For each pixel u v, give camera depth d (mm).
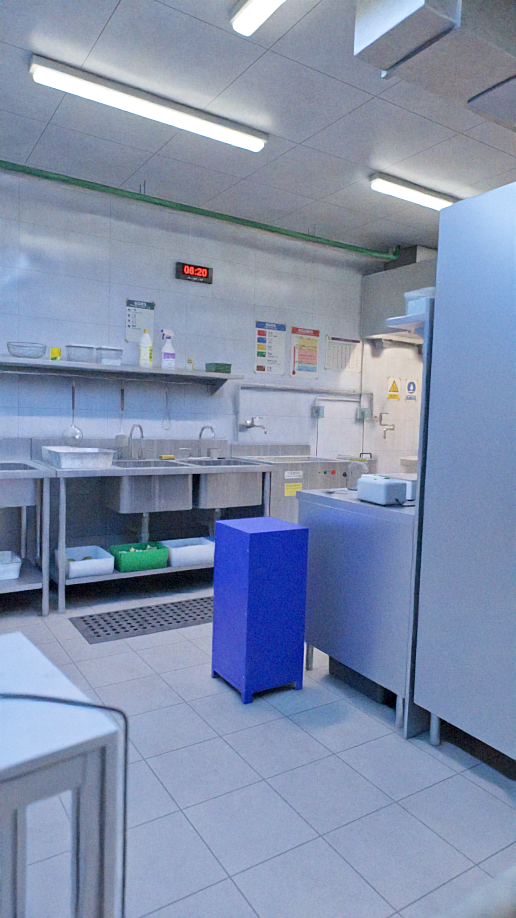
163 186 3915
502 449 1872
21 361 3584
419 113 2877
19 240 3803
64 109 2952
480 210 1932
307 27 2270
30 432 3931
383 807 1821
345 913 1426
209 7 2176
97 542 4235
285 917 1409
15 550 3938
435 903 1464
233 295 4674
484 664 1937
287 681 2548
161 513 4486
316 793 1878
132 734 2185
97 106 2912
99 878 689
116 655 2886
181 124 2912
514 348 1833
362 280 5378
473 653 1972
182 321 4457
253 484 4128
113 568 3729
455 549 2031
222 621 2592
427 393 2131
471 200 1961
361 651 2417
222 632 2593
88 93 2656
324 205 4166
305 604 2568
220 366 4399
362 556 2406
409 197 3766
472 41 1950
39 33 2360
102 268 4103
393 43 1974
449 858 1617
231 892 1477
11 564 3409
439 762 2071
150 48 2433
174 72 2599
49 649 2931
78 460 3486
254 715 2353
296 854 1613
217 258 4574
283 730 2248
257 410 4878
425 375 2118
